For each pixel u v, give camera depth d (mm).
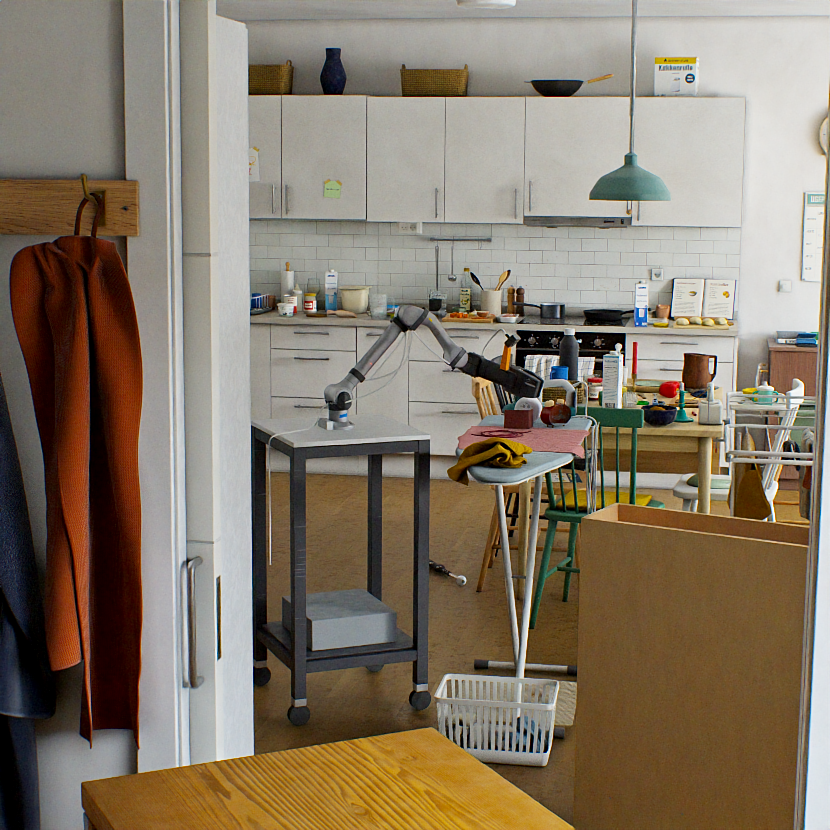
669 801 4046
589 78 9091
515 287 9342
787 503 7522
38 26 2449
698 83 8981
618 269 9214
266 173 9189
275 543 7510
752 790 3925
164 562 2528
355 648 5156
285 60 9405
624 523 4012
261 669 5450
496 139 8914
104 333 2397
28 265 2395
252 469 5352
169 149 2438
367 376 8999
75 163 2471
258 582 5392
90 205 2458
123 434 2411
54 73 2456
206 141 2468
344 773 2063
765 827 3919
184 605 2569
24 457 2561
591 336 8727
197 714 2614
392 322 5235
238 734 3219
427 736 2199
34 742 2594
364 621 5175
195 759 2627
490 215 8983
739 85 8941
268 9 8745
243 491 3194
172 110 2429
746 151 8988
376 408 9016
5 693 2477
